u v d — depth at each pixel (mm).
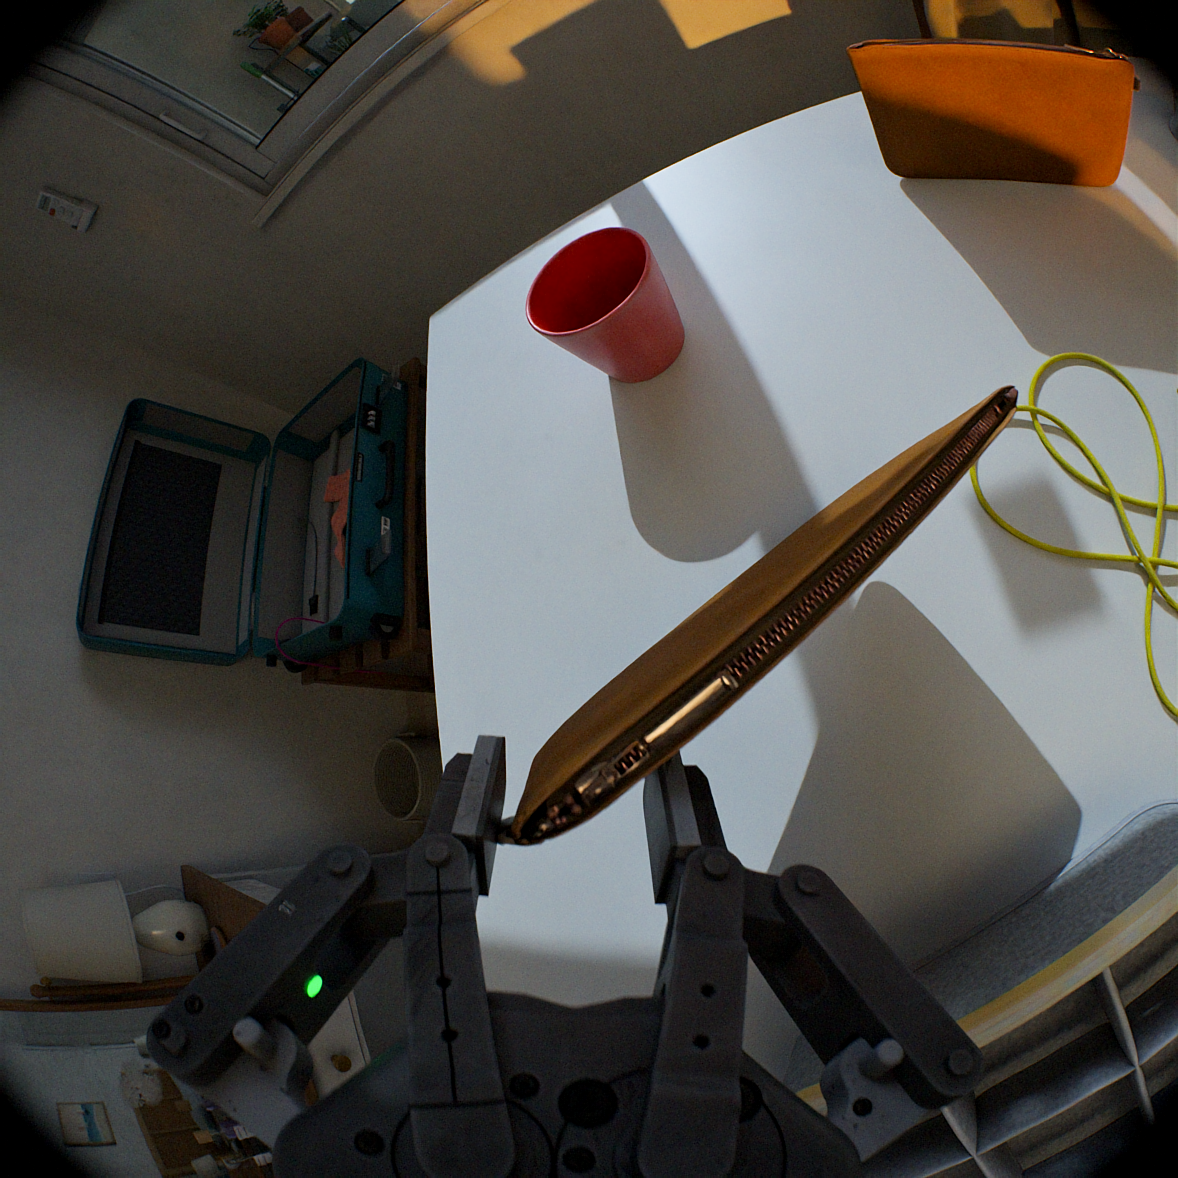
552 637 410
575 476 429
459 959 66
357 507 829
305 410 1040
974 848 225
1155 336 188
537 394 474
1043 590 231
